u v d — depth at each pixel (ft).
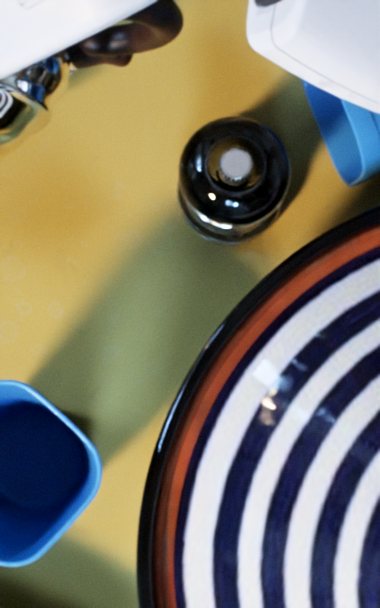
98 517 2.283
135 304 2.298
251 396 2.034
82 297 2.298
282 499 1.940
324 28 1.186
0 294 2.299
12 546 2.037
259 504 1.965
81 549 2.281
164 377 2.293
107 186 2.306
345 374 1.960
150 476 2.039
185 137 2.309
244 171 1.976
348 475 1.879
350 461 1.886
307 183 2.305
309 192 2.305
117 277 2.299
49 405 1.963
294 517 1.919
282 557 1.923
